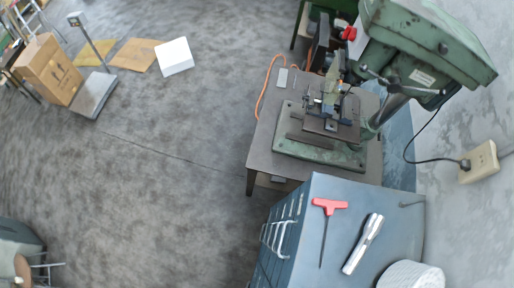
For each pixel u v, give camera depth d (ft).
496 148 0.851
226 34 7.009
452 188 1.300
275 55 6.651
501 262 0.462
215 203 4.533
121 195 4.371
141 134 5.125
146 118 5.342
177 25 7.199
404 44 0.989
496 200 0.746
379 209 1.551
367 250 1.394
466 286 0.673
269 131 2.765
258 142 2.687
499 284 0.369
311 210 1.535
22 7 9.667
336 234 1.455
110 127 5.139
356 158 2.567
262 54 6.631
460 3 1.215
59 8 9.000
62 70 4.706
